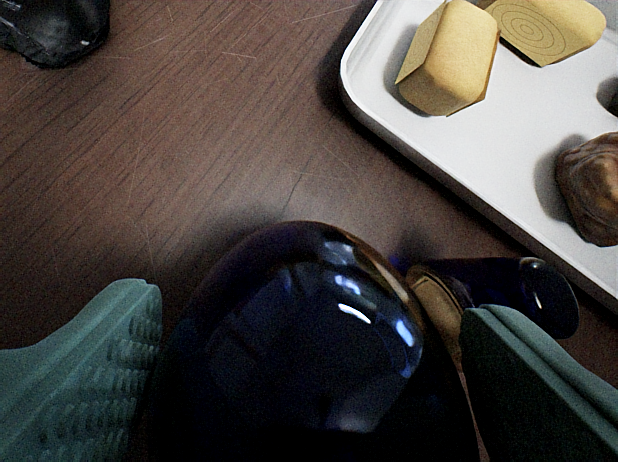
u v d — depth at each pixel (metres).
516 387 0.058
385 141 0.137
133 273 0.110
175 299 0.108
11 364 0.051
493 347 0.065
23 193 0.117
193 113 0.139
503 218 0.117
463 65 0.127
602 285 0.107
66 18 0.140
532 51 0.165
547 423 0.051
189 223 0.119
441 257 0.125
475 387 0.071
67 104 0.134
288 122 0.142
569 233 0.133
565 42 0.152
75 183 0.121
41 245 0.111
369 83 0.153
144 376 0.073
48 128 0.129
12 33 0.138
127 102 0.137
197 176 0.127
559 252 0.110
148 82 0.143
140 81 0.143
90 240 0.113
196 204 0.123
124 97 0.138
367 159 0.139
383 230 0.127
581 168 0.128
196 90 0.144
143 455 0.091
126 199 0.120
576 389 0.050
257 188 0.128
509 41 0.170
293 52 0.160
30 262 0.108
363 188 0.133
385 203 0.132
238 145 0.135
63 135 0.128
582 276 0.111
